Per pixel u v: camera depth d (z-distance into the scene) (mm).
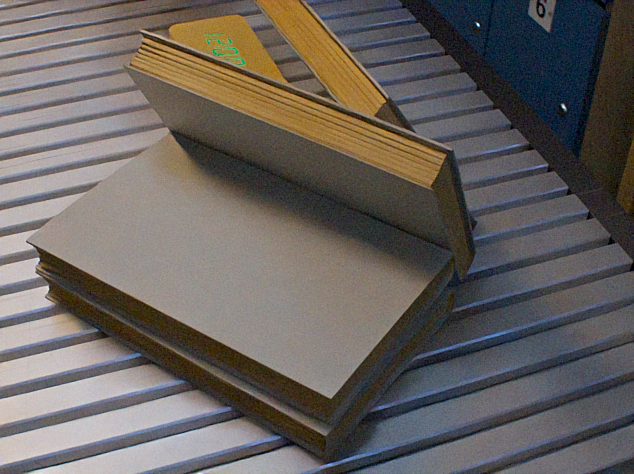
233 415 676
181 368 686
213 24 946
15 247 775
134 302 675
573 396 698
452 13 2160
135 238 702
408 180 634
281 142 692
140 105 919
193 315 650
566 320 750
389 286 680
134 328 680
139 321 681
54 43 990
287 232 715
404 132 643
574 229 816
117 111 914
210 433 655
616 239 814
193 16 1035
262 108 681
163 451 643
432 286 707
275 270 685
